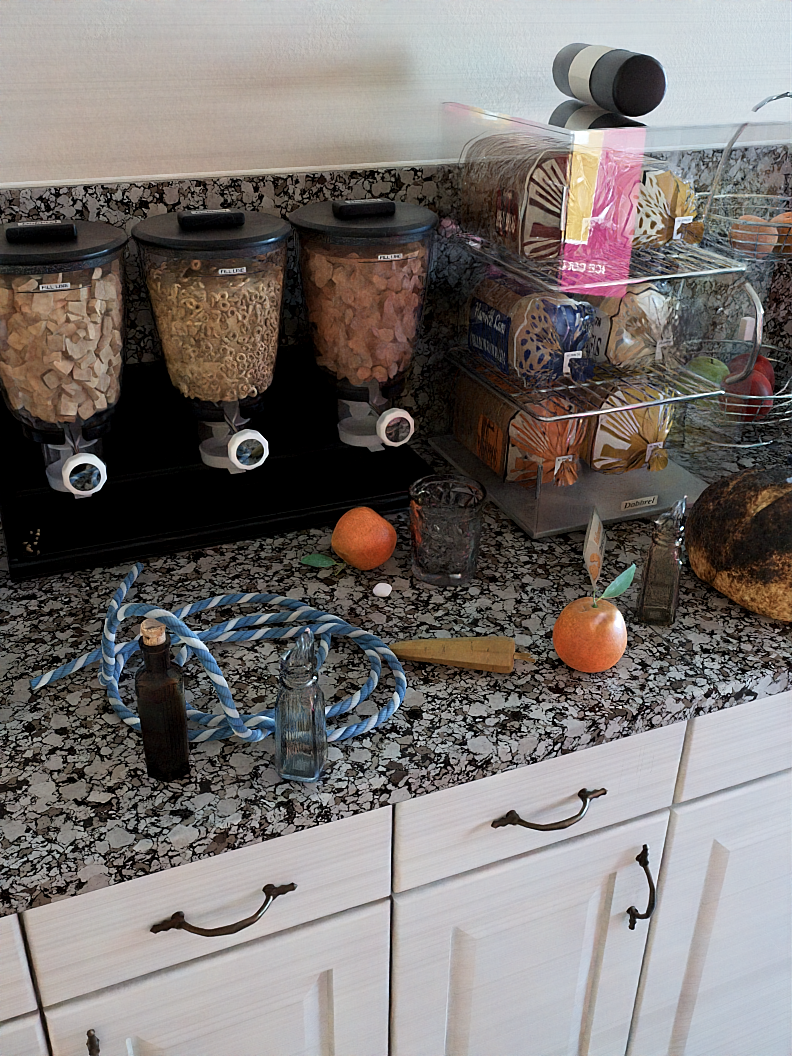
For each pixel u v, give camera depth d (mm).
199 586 1073
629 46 1317
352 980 947
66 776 817
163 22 1099
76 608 1033
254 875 838
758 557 1011
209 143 1172
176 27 1106
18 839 758
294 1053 963
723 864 1105
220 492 1238
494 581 1088
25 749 845
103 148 1132
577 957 1075
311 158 1224
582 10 1272
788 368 1650
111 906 793
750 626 1018
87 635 991
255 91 1166
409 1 1187
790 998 1302
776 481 1061
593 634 915
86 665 948
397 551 1142
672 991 1180
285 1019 936
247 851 822
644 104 1019
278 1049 951
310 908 881
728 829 1075
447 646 942
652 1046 1219
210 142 1172
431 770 834
